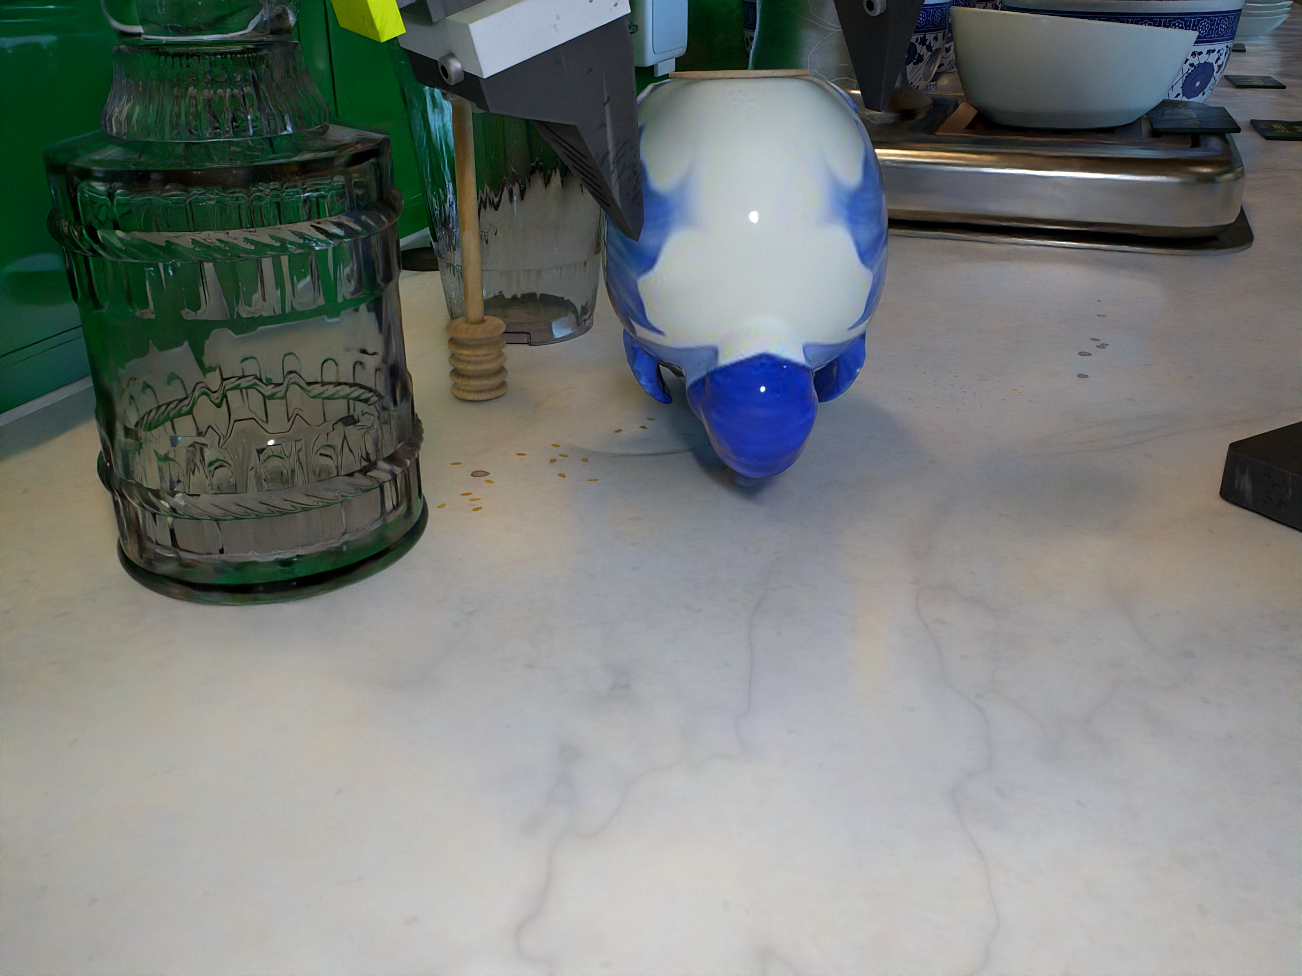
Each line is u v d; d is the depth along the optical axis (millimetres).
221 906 212
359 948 203
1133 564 323
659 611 302
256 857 223
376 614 302
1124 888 215
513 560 327
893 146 659
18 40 404
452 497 363
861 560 326
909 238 654
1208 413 421
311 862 222
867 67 338
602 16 263
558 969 199
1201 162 614
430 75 276
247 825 231
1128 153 626
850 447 396
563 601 307
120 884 217
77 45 427
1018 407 427
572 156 297
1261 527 342
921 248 634
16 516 352
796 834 228
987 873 219
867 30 331
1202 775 244
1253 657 282
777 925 208
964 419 417
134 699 269
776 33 732
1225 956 201
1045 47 662
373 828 230
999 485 369
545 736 256
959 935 206
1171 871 219
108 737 256
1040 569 321
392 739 255
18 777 245
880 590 311
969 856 223
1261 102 1128
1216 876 218
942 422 415
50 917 210
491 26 249
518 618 299
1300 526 338
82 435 408
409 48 278
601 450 394
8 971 199
